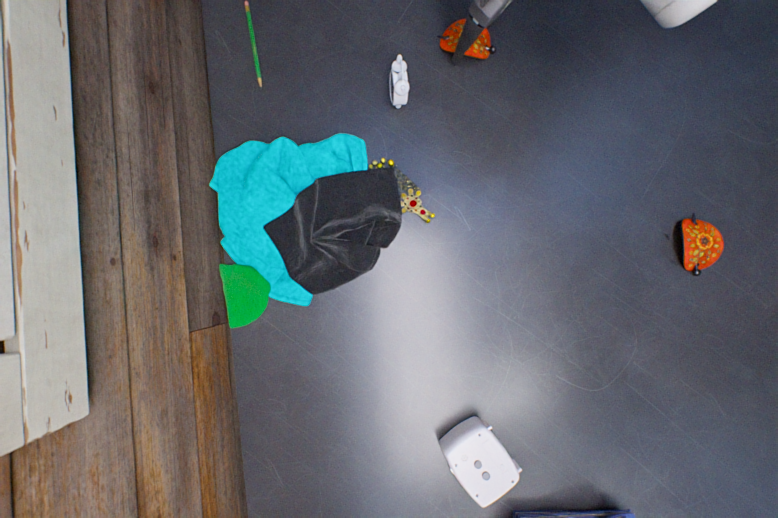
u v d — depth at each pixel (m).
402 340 0.602
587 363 0.601
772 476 0.591
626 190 0.619
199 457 0.654
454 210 0.616
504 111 0.627
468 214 0.616
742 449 0.593
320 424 0.594
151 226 0.578
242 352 0.600
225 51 0.632
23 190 0.344
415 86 0.629
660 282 0.610
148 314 0.549
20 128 0.348
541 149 0.623
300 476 0.589
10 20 0.349
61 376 0.364
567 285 0.609
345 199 0.592
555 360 0.601
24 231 0.341
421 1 0.639
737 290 0.609
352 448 0.591
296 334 0.603
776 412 0.597
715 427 0.595
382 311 0.605
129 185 0.538
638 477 0.590
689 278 0.610
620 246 0.613
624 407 0.597
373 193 0.604
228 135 0.623
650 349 0.603
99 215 0.466
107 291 0.466
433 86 0.629
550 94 0.629
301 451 0.591
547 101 0.628
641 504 0.587
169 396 0.578
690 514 0.587
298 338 0.602
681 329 0.605
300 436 0.592
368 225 0.588
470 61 0.632
